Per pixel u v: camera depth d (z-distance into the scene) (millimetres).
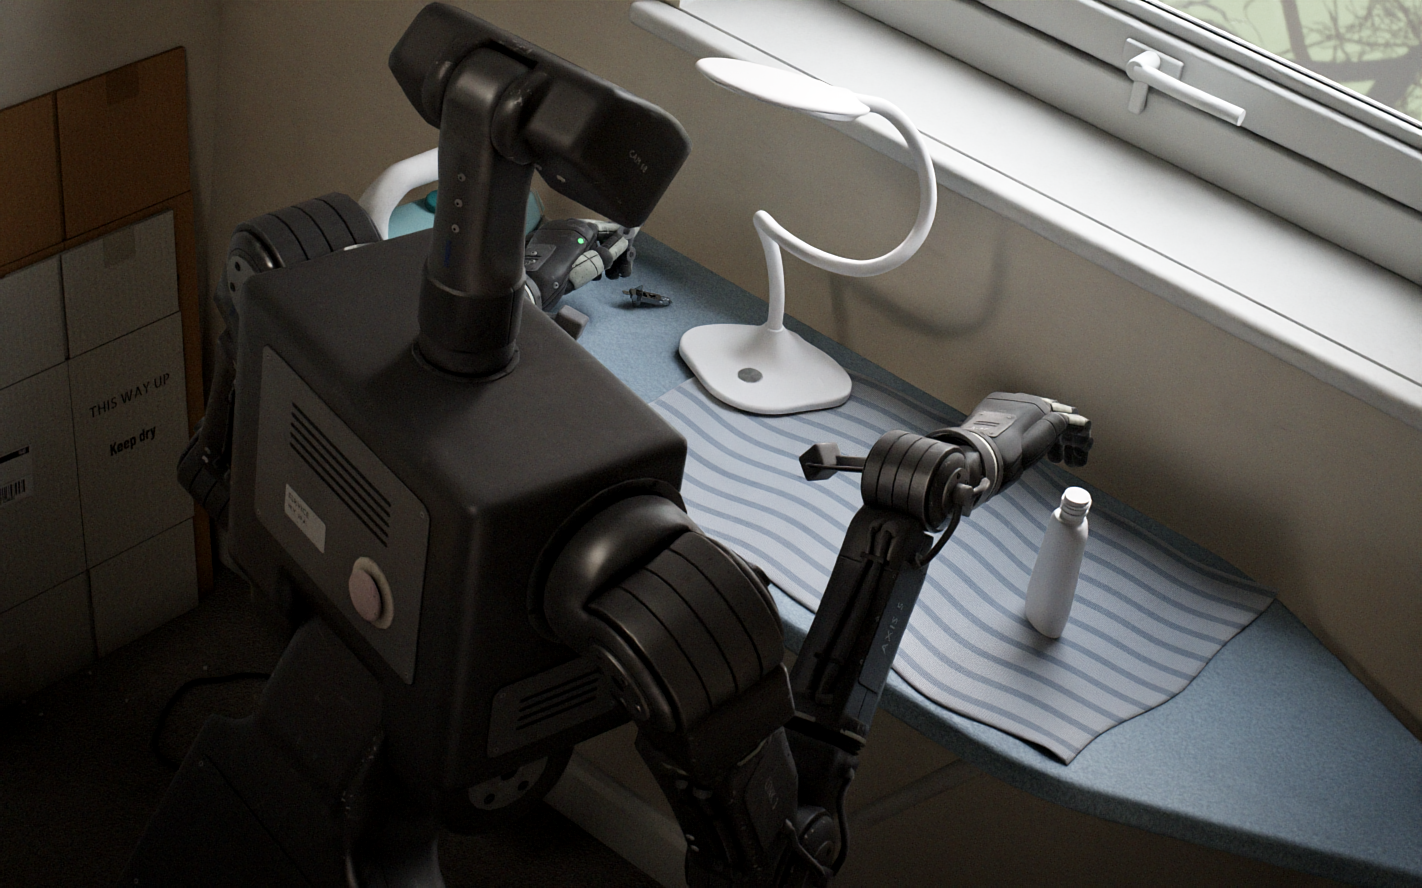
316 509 1618
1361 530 2243
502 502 1485
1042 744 1998
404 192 2404
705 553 1501
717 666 1474
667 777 1589
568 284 2357
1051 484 2329
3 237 2858
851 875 2776
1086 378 2391
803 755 1752
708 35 2542
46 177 2889
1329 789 2003
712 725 1499
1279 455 2278
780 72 2157
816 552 2186
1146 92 2440
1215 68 2403
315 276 1660
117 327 3029
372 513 1560
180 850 1728
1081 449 2018
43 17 2818
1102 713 2049
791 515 2228
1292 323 2226
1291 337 2205
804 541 2198
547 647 1567
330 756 1654
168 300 3088
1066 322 2389
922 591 2160
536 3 2714
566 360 1623
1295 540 2291
